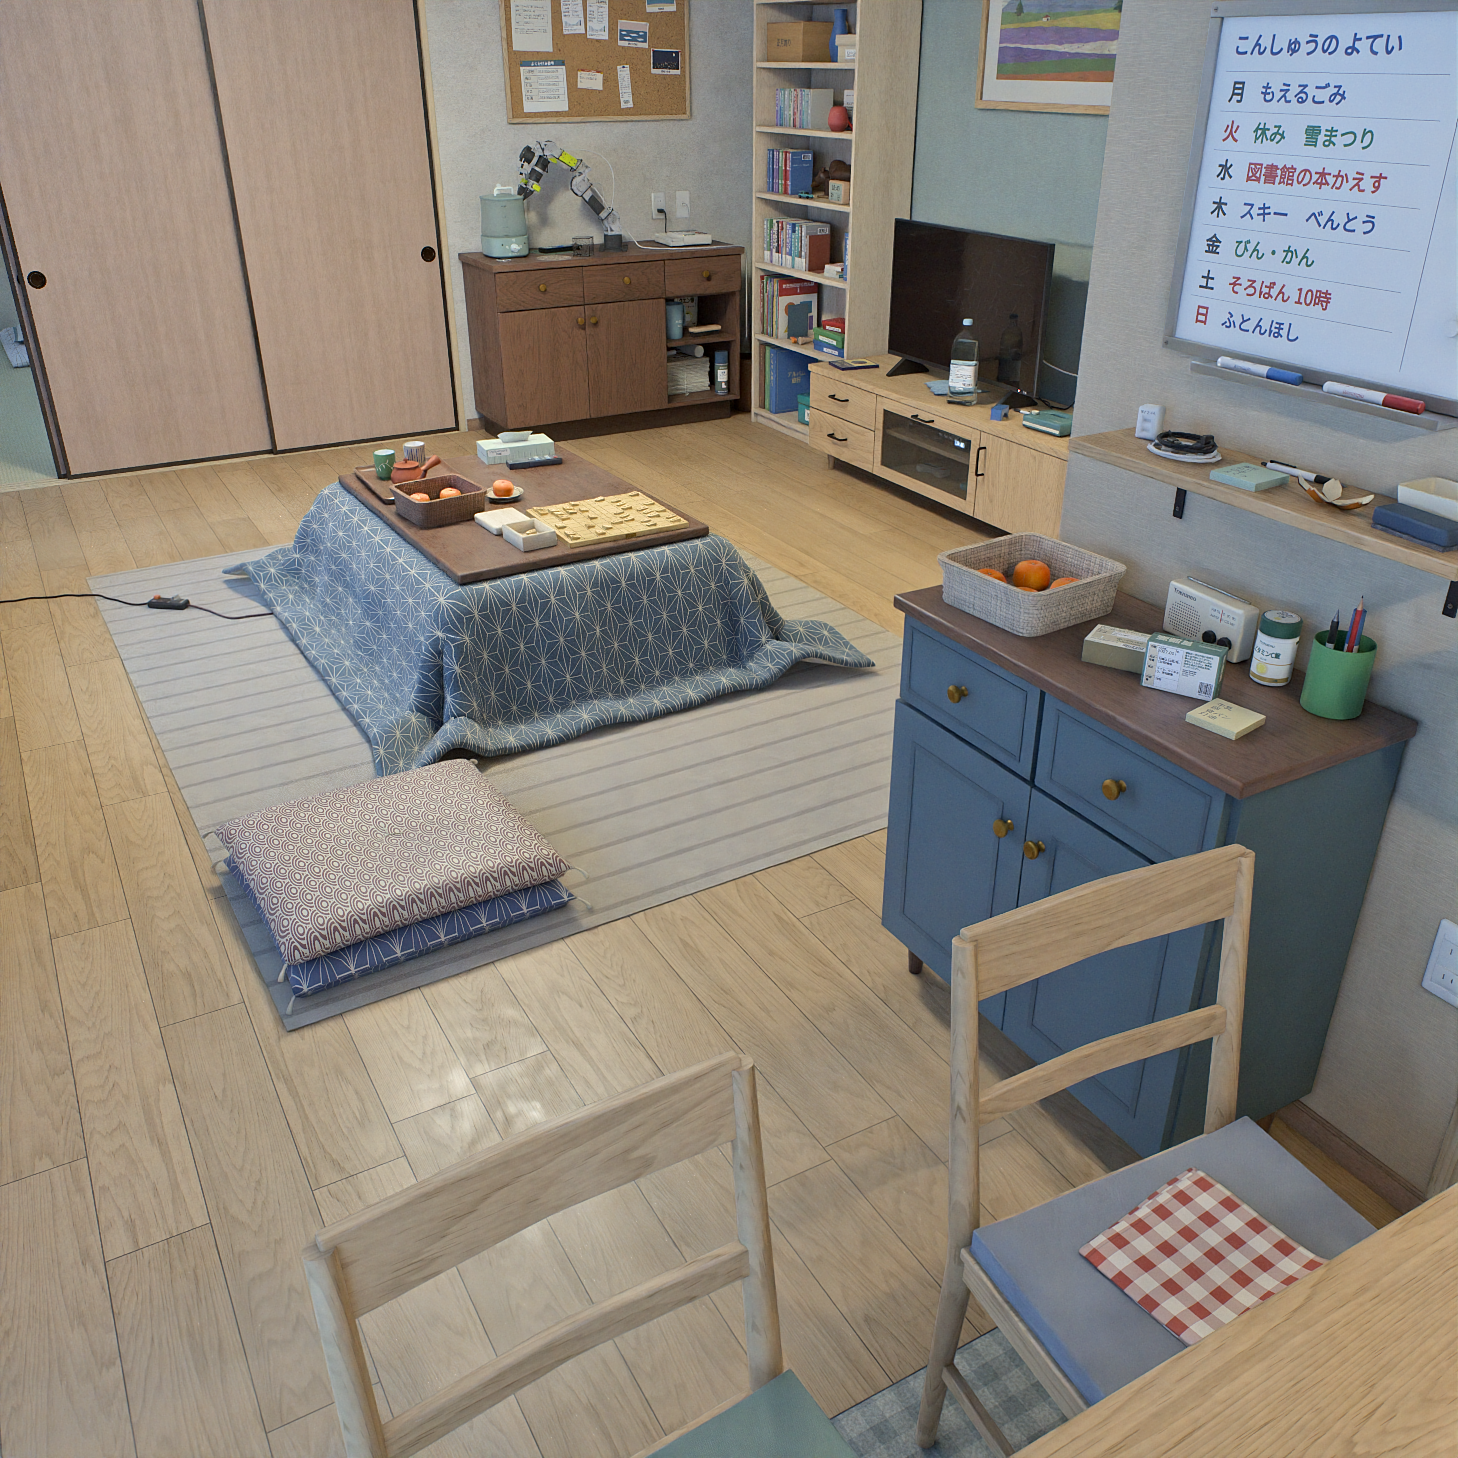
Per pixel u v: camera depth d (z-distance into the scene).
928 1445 1.659
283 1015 2.410
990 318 4.727
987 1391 1.733
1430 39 1.557
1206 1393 0.954
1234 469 1.823
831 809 3.070
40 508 5.105
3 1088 2.244
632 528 3.597
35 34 4.783
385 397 5.921
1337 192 1.705
